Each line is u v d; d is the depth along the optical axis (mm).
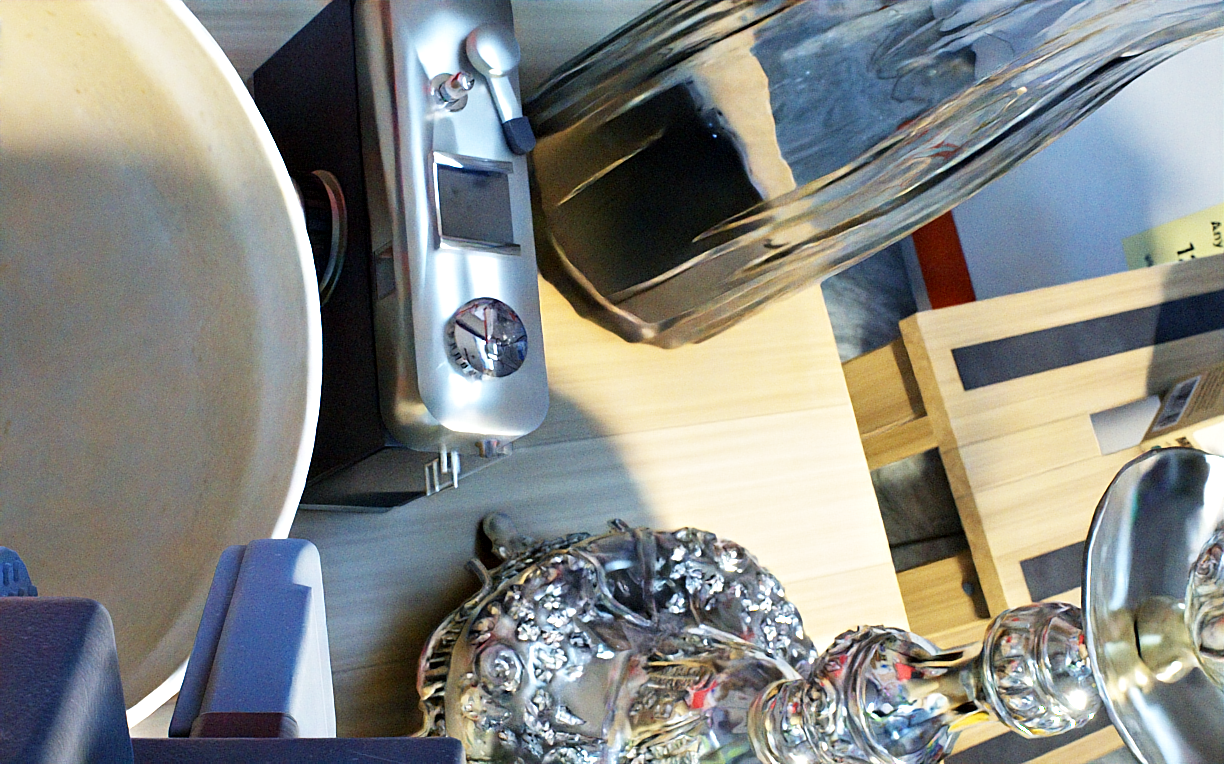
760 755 413
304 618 238
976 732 1517
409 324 410
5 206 397
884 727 381
